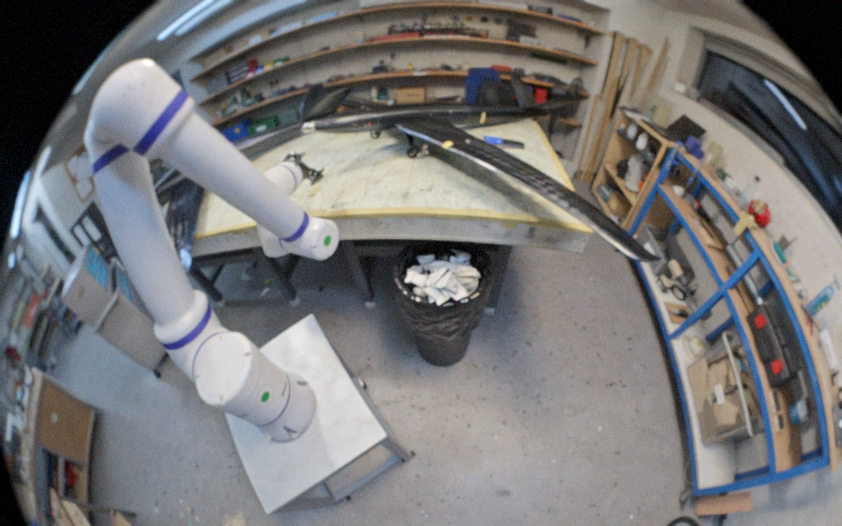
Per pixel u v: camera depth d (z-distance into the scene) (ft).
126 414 3.969
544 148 3.577
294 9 2.916
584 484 3.967
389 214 2.648
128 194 0.621
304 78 5.912
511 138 3.689
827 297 1.141
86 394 3.929
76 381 4.039
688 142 2.920
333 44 4.891
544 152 3.493
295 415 2.027
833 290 1.003
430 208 2.653
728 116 2.369
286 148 3.743
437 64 6.096
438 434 4.357
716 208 3.871
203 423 4.177
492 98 5.227
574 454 4.202
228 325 5.204
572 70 5.675
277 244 1.983
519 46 5.219
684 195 4.191
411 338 5.117
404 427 4.394
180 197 2.536
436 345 4.060
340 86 6.552
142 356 3.908
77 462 2.232
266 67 4.336
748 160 2.401
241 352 1.478
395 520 3.725
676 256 5.272
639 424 4.401
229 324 5.219
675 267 4.519
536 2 3.431
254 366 1.501
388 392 4.651
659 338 5.255
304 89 5.529
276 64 4.371
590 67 4.984
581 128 6.841
